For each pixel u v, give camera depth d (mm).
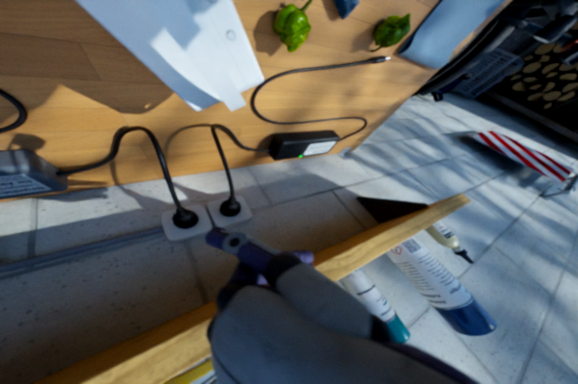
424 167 794
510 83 2265
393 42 270
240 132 374
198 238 364
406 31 257
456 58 664
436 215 344
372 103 459
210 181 456
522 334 419
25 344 230
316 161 620
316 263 236
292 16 196
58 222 319
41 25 158
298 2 211
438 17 295
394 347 65
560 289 544
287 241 410
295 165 579
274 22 208
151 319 274
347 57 305
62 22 160
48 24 158
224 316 84
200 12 116
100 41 180
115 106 239
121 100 235
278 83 301
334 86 355
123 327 261
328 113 428
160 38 121
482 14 322
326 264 226
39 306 253
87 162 302
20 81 184
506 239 627
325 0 219
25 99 199
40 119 221
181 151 361
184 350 149
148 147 321
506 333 410
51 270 279
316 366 61
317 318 73
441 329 378
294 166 574
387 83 408
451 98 1853
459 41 362
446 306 284
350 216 506
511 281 512
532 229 710
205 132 339
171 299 294
